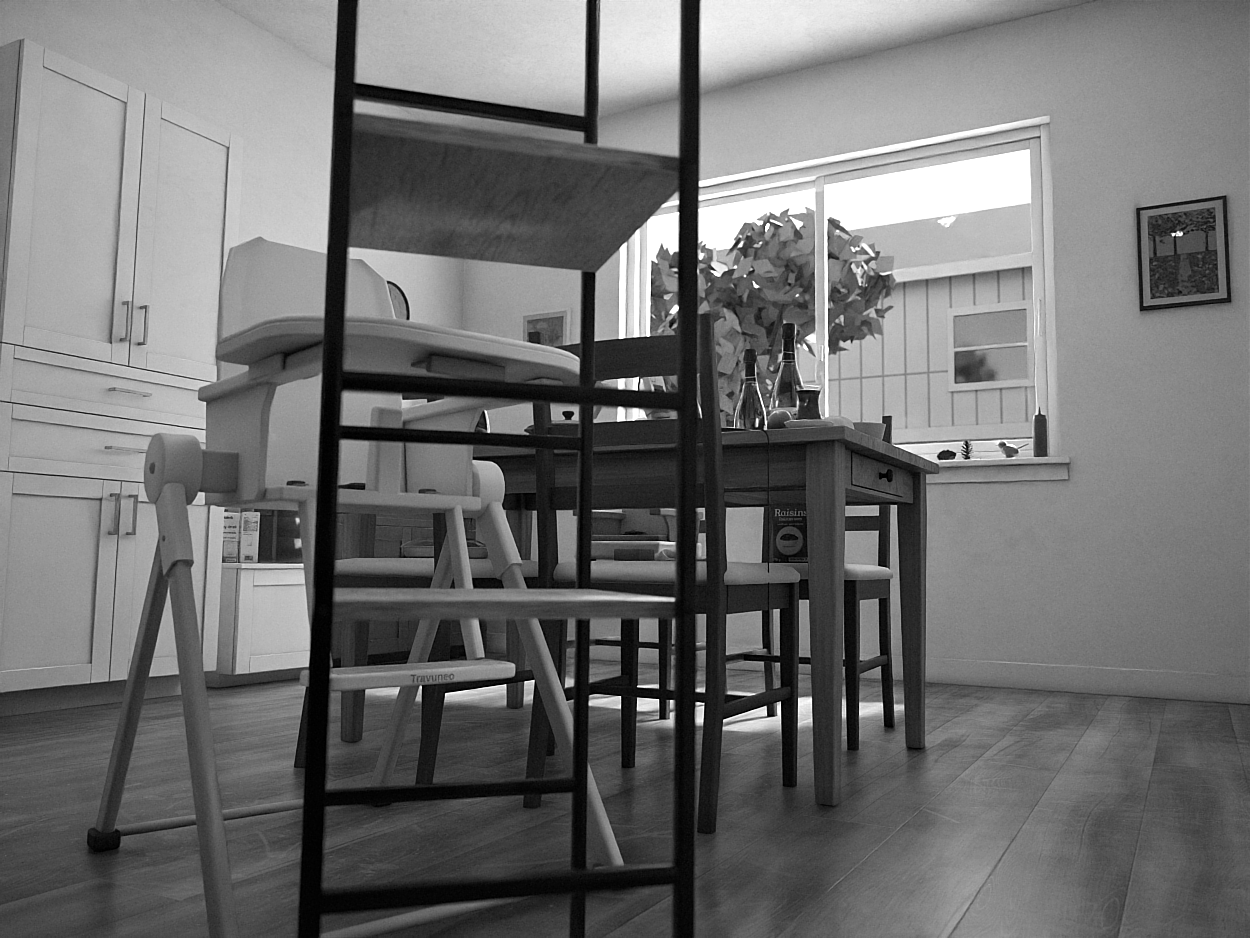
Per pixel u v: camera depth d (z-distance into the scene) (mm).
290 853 1628
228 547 3830
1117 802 2057
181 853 1621
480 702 3379
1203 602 3685
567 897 1433
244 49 4267
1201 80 3844
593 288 1191
